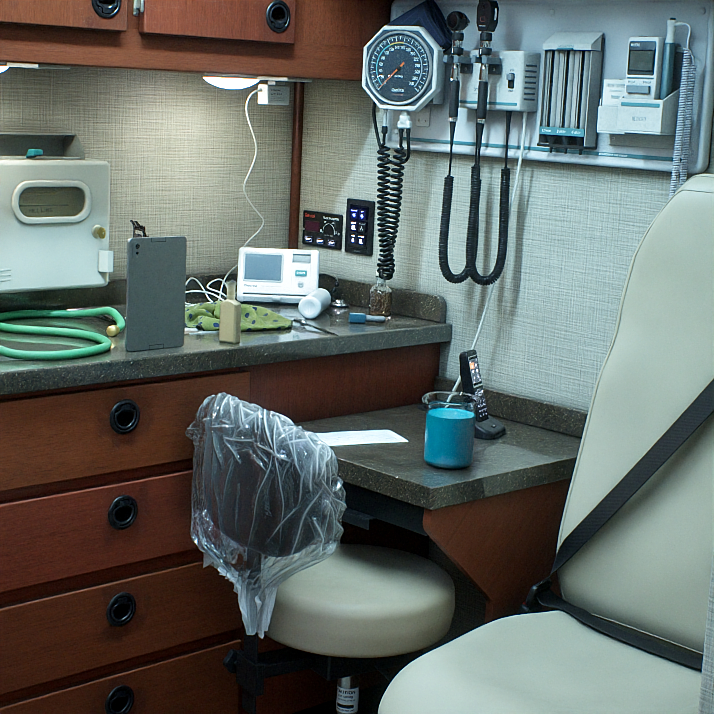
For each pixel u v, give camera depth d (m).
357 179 3.335
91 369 2.529
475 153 2.986
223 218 3.358
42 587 2.569
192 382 2.701
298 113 3.444
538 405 2.974
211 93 3.277
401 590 2.586
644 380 2.560
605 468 2.590
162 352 2.655
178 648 2.809
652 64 2.619
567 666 2.425
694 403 2.470
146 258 2.636
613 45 2.760
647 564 2.517
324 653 2.521
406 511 2.576
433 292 3.191
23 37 2.583
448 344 3.172
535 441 2.859
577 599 2.618
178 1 2.774
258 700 2.979
